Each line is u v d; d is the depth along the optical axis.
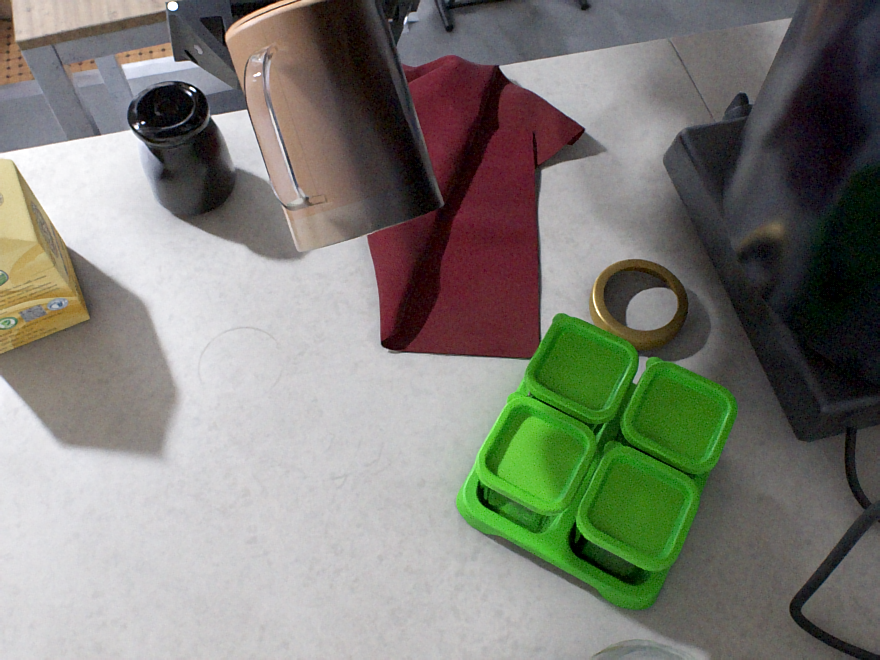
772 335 0.593
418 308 0.657
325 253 0.683
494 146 0.733
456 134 0.716
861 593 0.555
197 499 0.581
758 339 0.613
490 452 0.521
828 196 0.472
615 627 0.543
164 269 0.674
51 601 0.546
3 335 0.617
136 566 0.558
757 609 0.550
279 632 0.539
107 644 0.534
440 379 0.629
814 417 0.562
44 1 1.000
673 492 0.514
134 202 0.706
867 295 0.487
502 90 0.751
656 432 0.533
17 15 0.987
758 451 0.604
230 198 0.709
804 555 0.568
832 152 0.457
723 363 0.639
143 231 0.692
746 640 0.540
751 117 0.566
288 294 0.664
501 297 0.663
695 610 0.549
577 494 0.566
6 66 1.989
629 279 0.675
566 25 2.089
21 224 0.560
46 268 0.583
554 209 0.708
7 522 0.571
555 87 0.777
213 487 0.586
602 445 0.583
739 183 0.572
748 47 0.807
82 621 0.540
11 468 0.590
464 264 0.677
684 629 0.543
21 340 0.631
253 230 0.693
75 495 0.581
